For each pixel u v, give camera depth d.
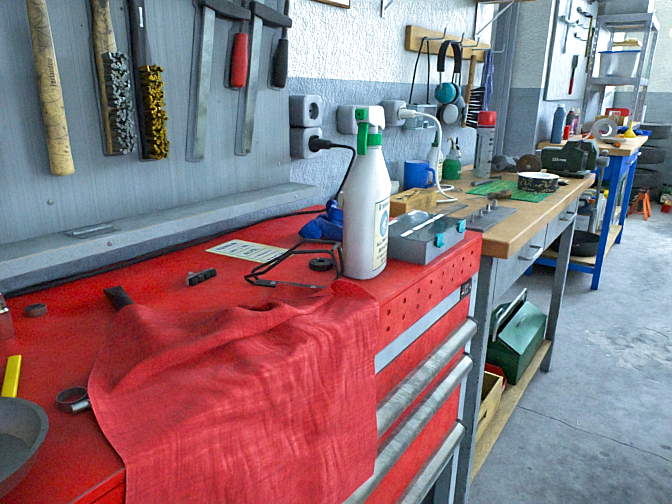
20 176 0.666
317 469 0.595
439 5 1.657
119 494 0.386
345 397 0.646
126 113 0.737
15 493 0.360
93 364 0.528
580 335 2.565
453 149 1.758
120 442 0.409
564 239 2.038
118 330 0.587
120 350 0.549
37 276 0.740
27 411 0.405
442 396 0.943
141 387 0.486
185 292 0.716
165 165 0.852
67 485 0.368
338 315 0.645
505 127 3.138
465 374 1.038
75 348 0.559
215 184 0.953
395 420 0.761
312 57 1.170
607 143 3.141
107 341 0.572
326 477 0.609
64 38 0.679
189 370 0.517
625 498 1.536
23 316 0.634
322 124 1.251
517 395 1.777
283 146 1.096
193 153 0.880
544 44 2.896
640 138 3.548
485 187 1.628
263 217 1.133
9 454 0.385
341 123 1.289
